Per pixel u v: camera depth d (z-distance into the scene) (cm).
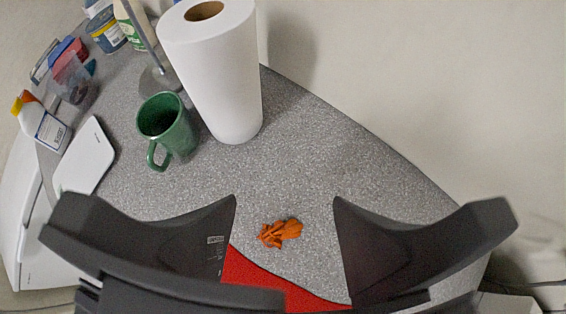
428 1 13.2
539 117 10.5
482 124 19.0
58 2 29.0
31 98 28.1
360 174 34.7
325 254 30.2
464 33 13.0
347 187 33.9
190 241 7.3
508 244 27.6
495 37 10.3
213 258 9.7
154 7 43.6
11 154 32.2
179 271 6.2
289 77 40.1
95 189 30.0
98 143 31.3
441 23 14.2
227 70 18.3
